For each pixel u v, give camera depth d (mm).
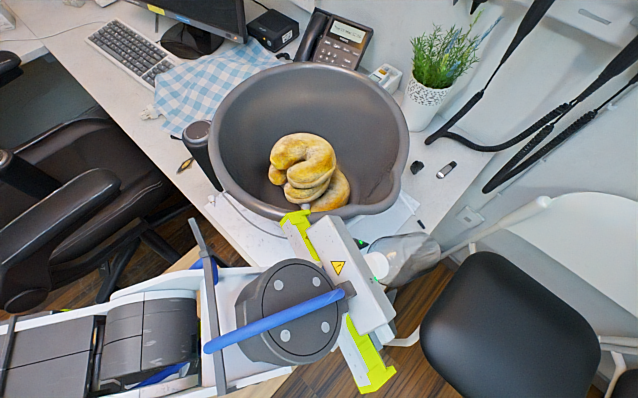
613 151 585
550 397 718
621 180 609
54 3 1046
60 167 936
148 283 178
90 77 875
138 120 801
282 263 179
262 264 619
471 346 769
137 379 394
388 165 504
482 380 743
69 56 917
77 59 911
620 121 545
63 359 175
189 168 730
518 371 741
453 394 1126
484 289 841
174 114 804
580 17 448
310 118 657
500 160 786
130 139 1024
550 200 637
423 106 699
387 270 310
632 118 530
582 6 438
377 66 874
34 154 944
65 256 807
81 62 905
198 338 223
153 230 1292
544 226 714
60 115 1554
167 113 800
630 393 749
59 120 1565
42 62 1315
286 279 175
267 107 594
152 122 798
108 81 869
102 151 964
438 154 764
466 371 755
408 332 1224
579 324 815
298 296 174
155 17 1018
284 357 152
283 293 170
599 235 652
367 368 254
